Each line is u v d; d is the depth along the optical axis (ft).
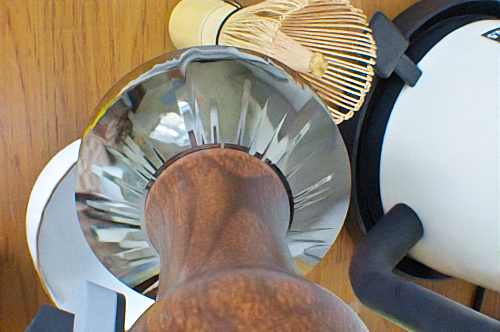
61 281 1.551
